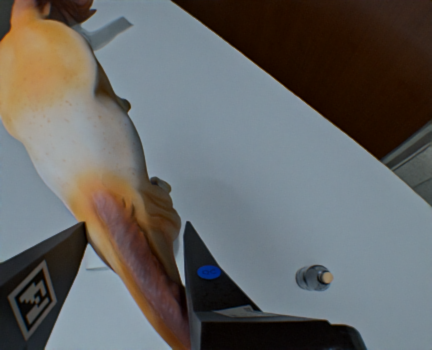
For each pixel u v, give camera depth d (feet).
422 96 1.948
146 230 0.392
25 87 0.367
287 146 1.936
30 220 1.754
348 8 1.928
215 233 1.739
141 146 0.478
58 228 1.741
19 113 0.373
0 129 1.963
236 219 1.768
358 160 1.907
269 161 1.899
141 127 1.974
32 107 0.371
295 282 1.651
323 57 2.414
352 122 2.676
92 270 1.663
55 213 1.771
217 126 1.983
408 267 1.676
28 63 0.371
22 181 1.837
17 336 0.267
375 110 2.381
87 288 1.629
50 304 0.321
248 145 1.937
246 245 1.717
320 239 1.733
